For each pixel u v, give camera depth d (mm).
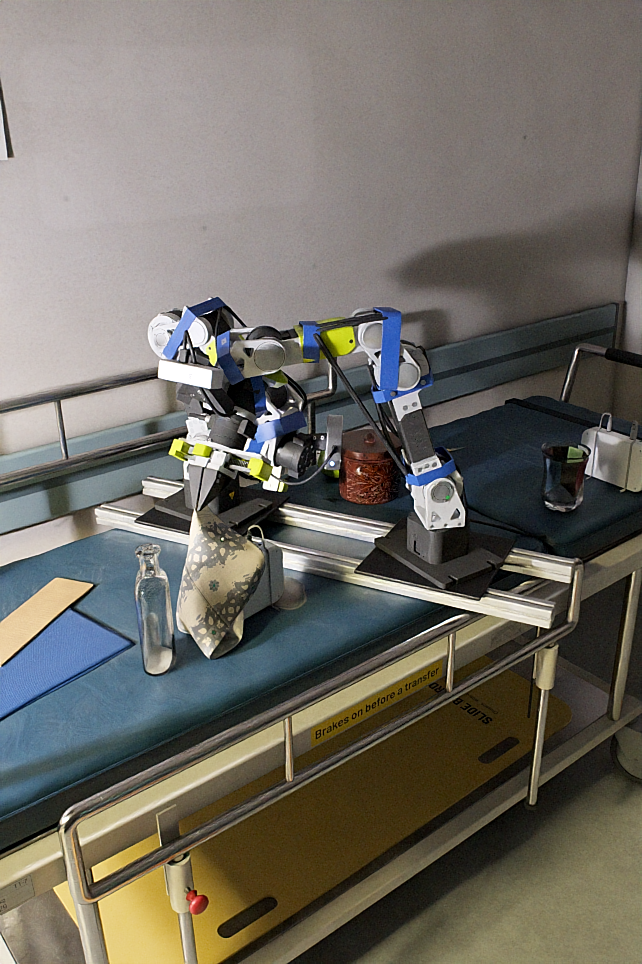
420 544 1391
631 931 1682
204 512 1243
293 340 1209
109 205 1587
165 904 1524
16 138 1450
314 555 1446
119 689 1167
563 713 1982
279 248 1848
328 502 1694
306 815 1714
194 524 1225
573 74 2246
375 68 1857
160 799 1089
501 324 2371
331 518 1561
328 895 1545
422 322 2181
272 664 1215
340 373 1235
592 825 1937
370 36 1823
